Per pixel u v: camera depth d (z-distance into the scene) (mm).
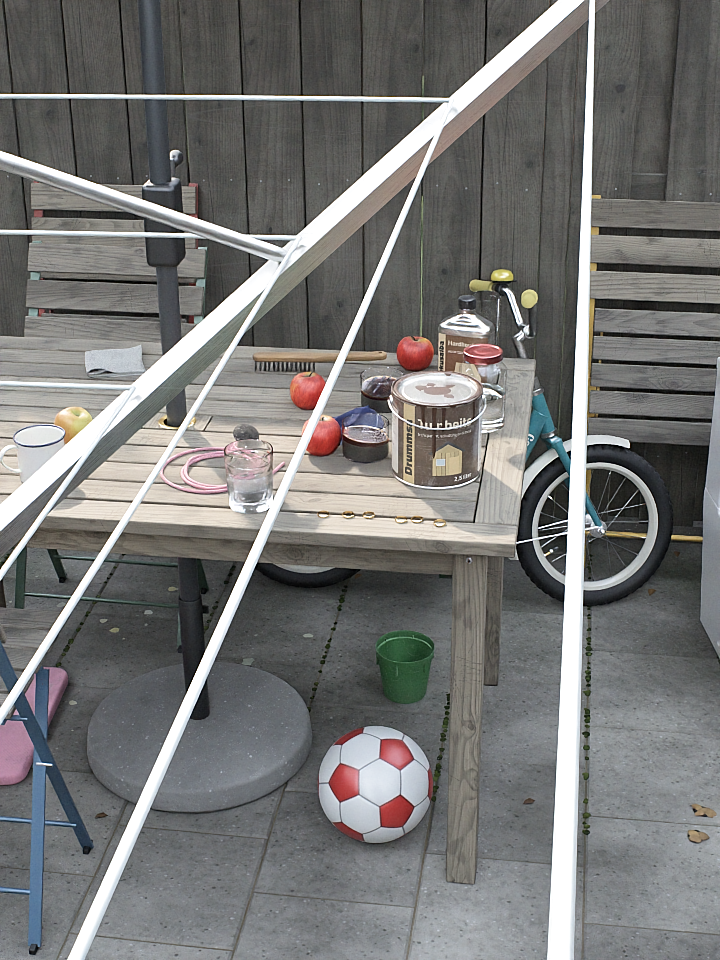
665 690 3225
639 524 3834
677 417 3520
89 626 3489
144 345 3091
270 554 2440
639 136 3423
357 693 3227
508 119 3417
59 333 3386
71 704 3197
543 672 3295
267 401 2816
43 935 2563
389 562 2413
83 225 3635
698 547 3807
